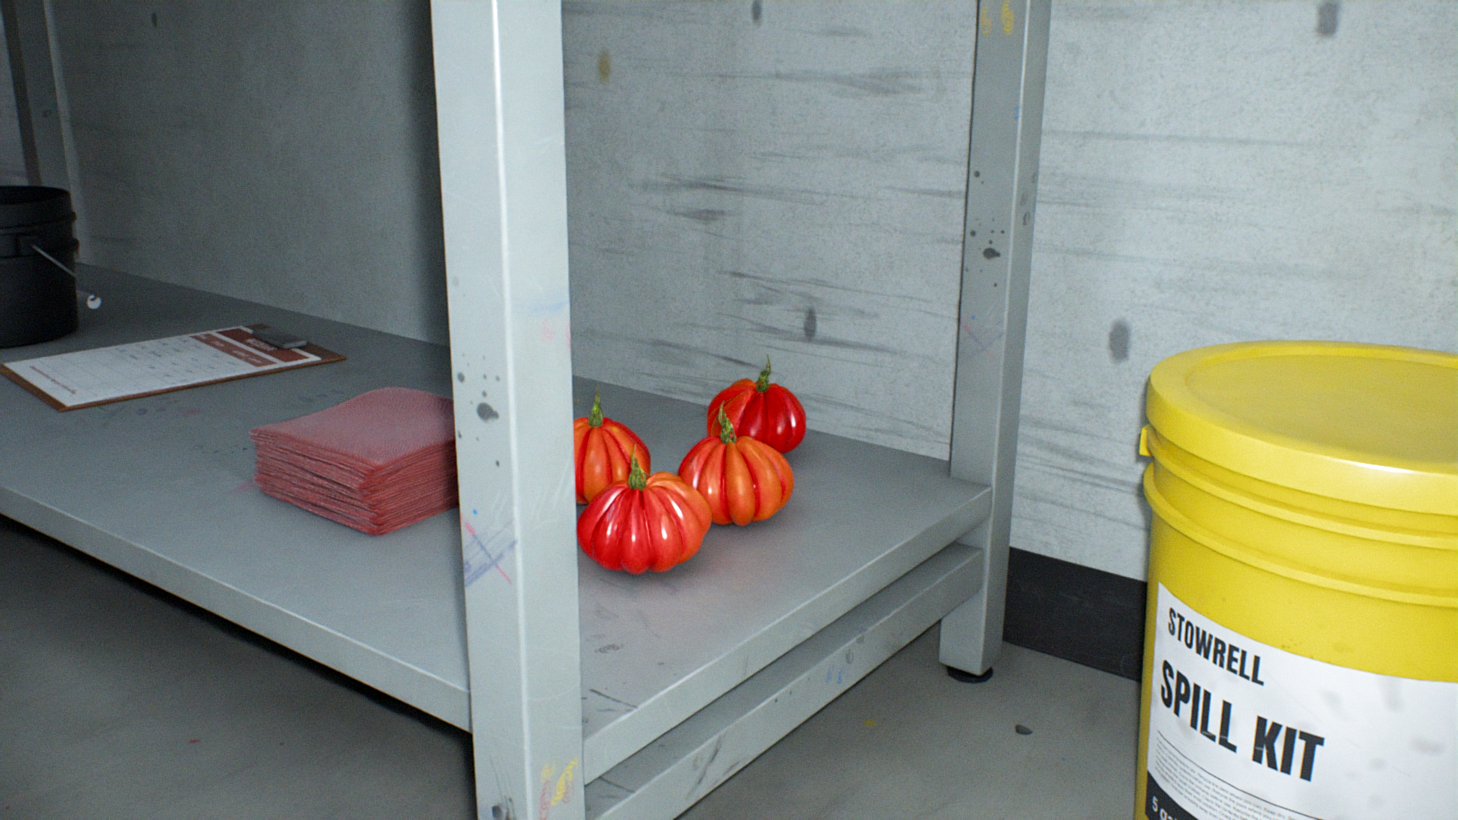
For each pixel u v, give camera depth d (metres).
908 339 1.293
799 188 1.327
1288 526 0.770
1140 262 1.135
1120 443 1.186
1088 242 1.159
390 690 0.854
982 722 1.158
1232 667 0.823
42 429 1.285
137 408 1.354
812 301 1.351
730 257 1.401
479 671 0.716
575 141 1.494
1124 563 1.212
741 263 1.394
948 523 1.096
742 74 1.336
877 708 1.179
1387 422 0.817
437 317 1.711
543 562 0.689
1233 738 0.834
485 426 0.664
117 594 1.391
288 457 1.080
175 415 1.333
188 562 0.984
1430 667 0.755
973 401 1.147
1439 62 0.966
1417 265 1.007
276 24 1.767
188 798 1.036
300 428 1.107
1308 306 1.061
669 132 1.410
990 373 1.130
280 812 1.019
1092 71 1.121
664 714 0.810
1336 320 1.051
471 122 0.618
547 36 0.622
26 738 1.118
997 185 1.085
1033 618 1.280
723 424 1.063
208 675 1.225
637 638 0.873
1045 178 1.169
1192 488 0.830
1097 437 1.198
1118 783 1.068
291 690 1.200
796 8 1.280
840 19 1.254
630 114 1.436
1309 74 1.020
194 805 1.027
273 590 0.939
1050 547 1.254
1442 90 0.969
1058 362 1.203
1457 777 0.778
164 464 1.192
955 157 1.216
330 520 1.066
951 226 1.236
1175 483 0.850
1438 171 0.983
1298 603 0.778
